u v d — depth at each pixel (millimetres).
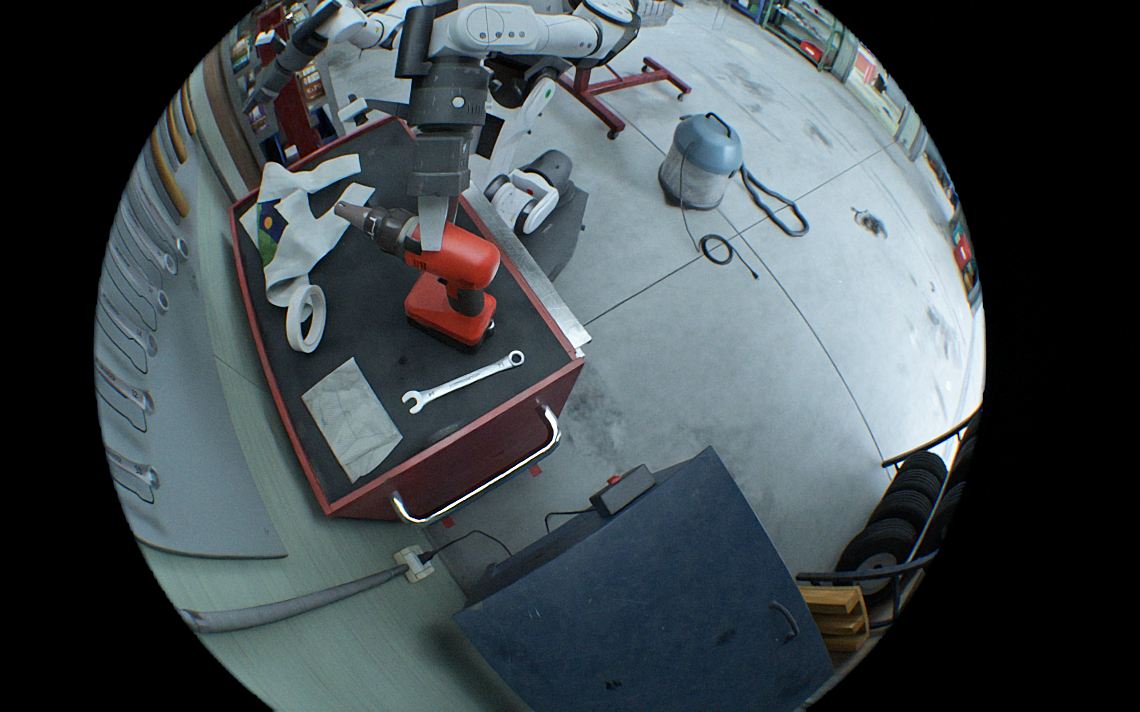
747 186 2102
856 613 970
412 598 779
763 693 529
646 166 2129
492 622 594
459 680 630
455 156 434
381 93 2260
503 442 857
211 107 782
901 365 1858
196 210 557
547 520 1517
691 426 1670
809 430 1691
